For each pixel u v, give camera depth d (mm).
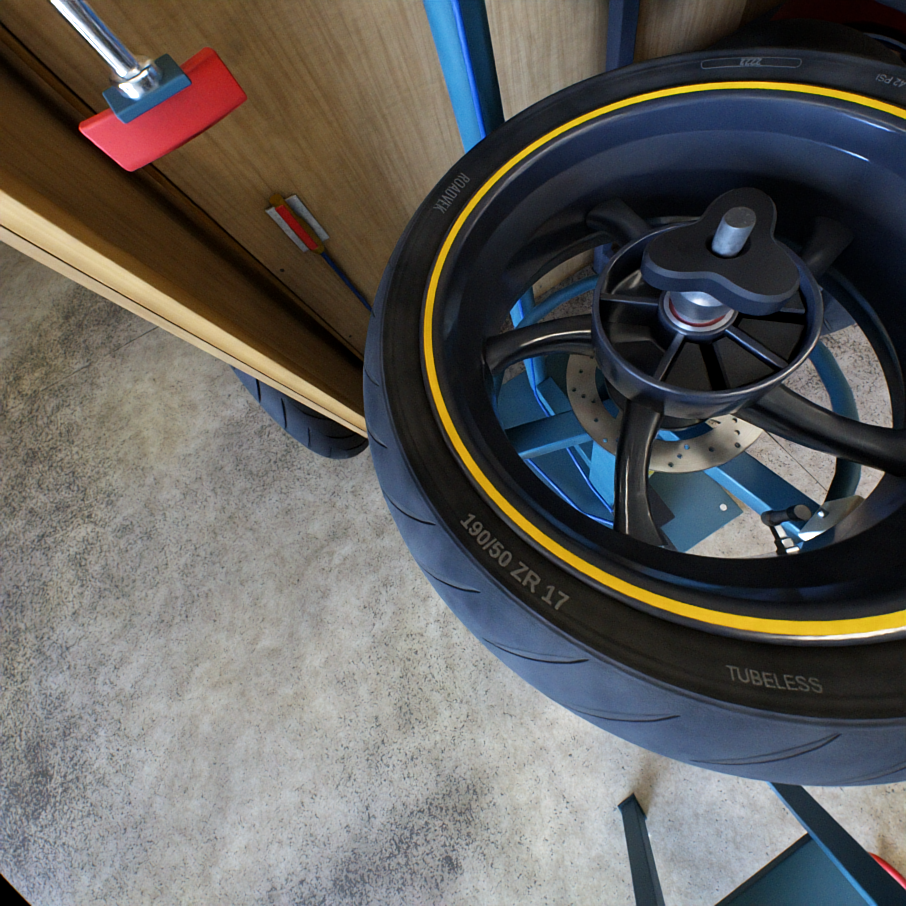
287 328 835
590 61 834
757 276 251
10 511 1414
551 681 244
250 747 1035
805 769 211
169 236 612
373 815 945
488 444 318
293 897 915
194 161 622
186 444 1403
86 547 1316
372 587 1125
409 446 288
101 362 1608
